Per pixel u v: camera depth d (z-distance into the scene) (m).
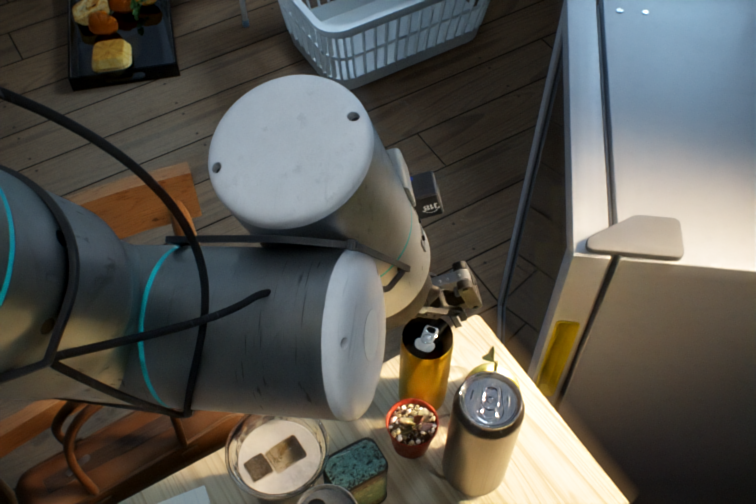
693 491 1.436
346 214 0.478
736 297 0.969
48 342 0.374
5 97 0.309
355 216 0.486
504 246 2.007
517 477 0.899
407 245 0.570
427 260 0.625
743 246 0.946
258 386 0.464
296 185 0.465
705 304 0.987
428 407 0.895
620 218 0.969
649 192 0.992
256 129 0.485
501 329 1.807
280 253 0.487
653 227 0.949
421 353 0.840
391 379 0.967
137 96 2.306
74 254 0.374
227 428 1.056
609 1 1.198
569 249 0.972
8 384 0.379
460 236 2.024
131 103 2.290
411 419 0.880
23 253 0.346
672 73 1.111
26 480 0.993
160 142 2.205
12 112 2.271
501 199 2.091
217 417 1.045
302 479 0.807
